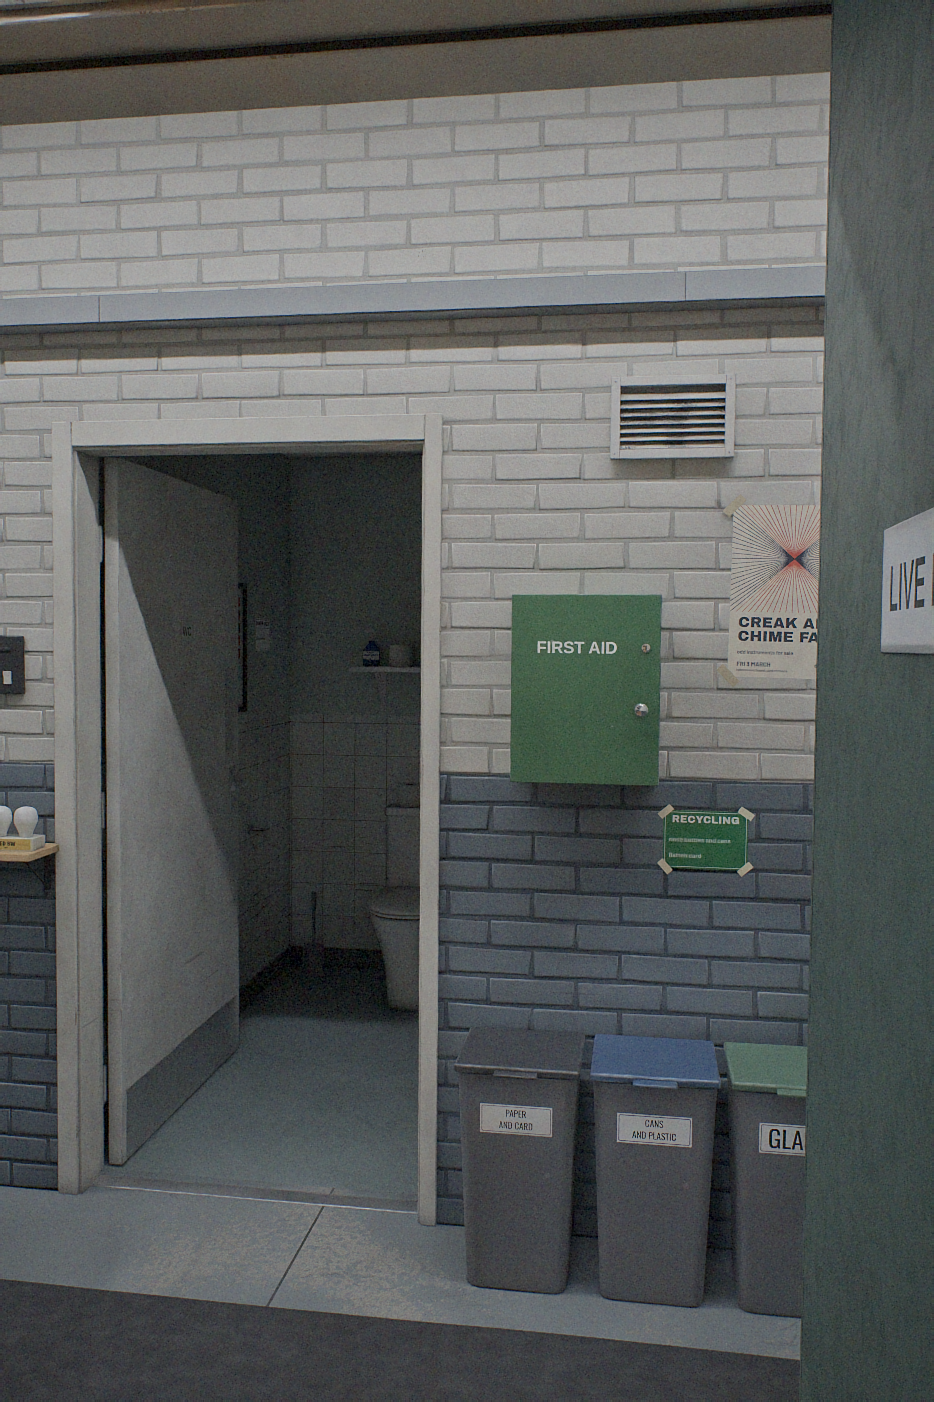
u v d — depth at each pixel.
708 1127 2.568
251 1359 2.400
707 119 2.744
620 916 2.868
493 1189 2.655
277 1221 2.983
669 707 2.825
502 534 2.866
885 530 0.621
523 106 2.809
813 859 0.866
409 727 5.224
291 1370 2.365
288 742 5.294
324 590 5.255
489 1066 2.626
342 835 5.297
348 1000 4.828
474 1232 2.672
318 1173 3.254
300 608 5.276
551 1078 2.610
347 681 5.258
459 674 2.901
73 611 3.040
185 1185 3.170
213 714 3.928
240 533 4.616
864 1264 0.655
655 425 2.789
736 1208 2.595
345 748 5.275
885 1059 0.609
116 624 3.205
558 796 2.875
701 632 2.804
